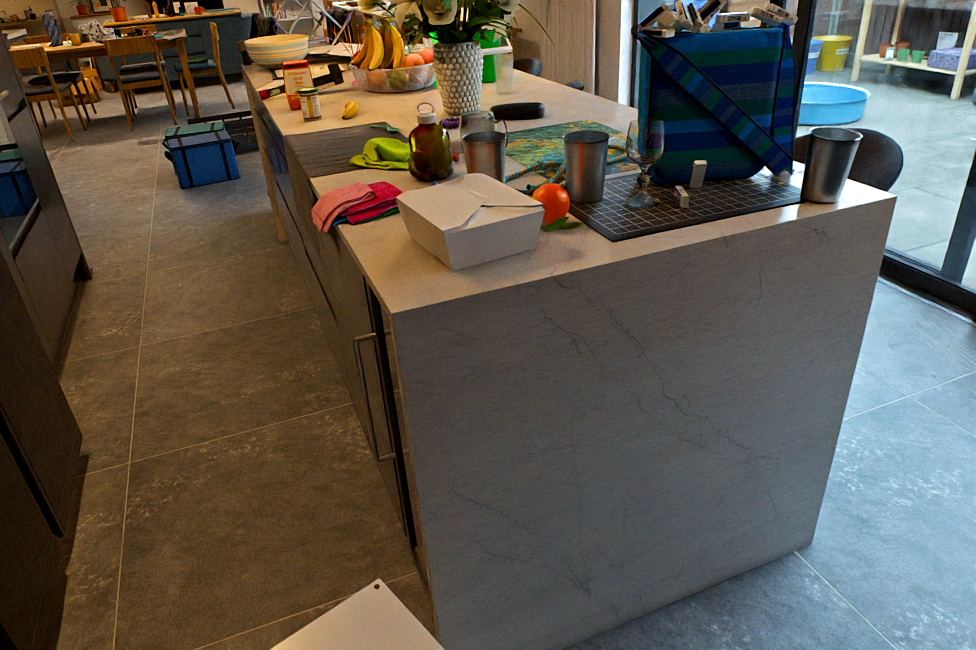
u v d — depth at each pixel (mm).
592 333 1137
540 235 1199
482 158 1321
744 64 1279
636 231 1183
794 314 1311
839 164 1214
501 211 1110
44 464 1782
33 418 1785
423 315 999
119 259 3641
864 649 1470
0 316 1732
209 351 2740
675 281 1157
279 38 3120
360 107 2236
